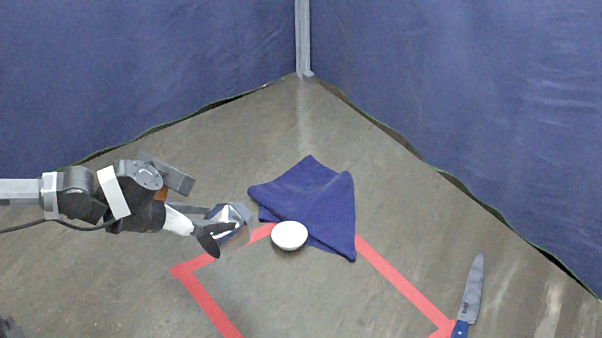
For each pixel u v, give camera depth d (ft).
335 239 4.644
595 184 3.942
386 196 5.064
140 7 5.077
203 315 4.245
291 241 4.693
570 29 3.633
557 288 4.307
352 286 4.404
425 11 4.667
